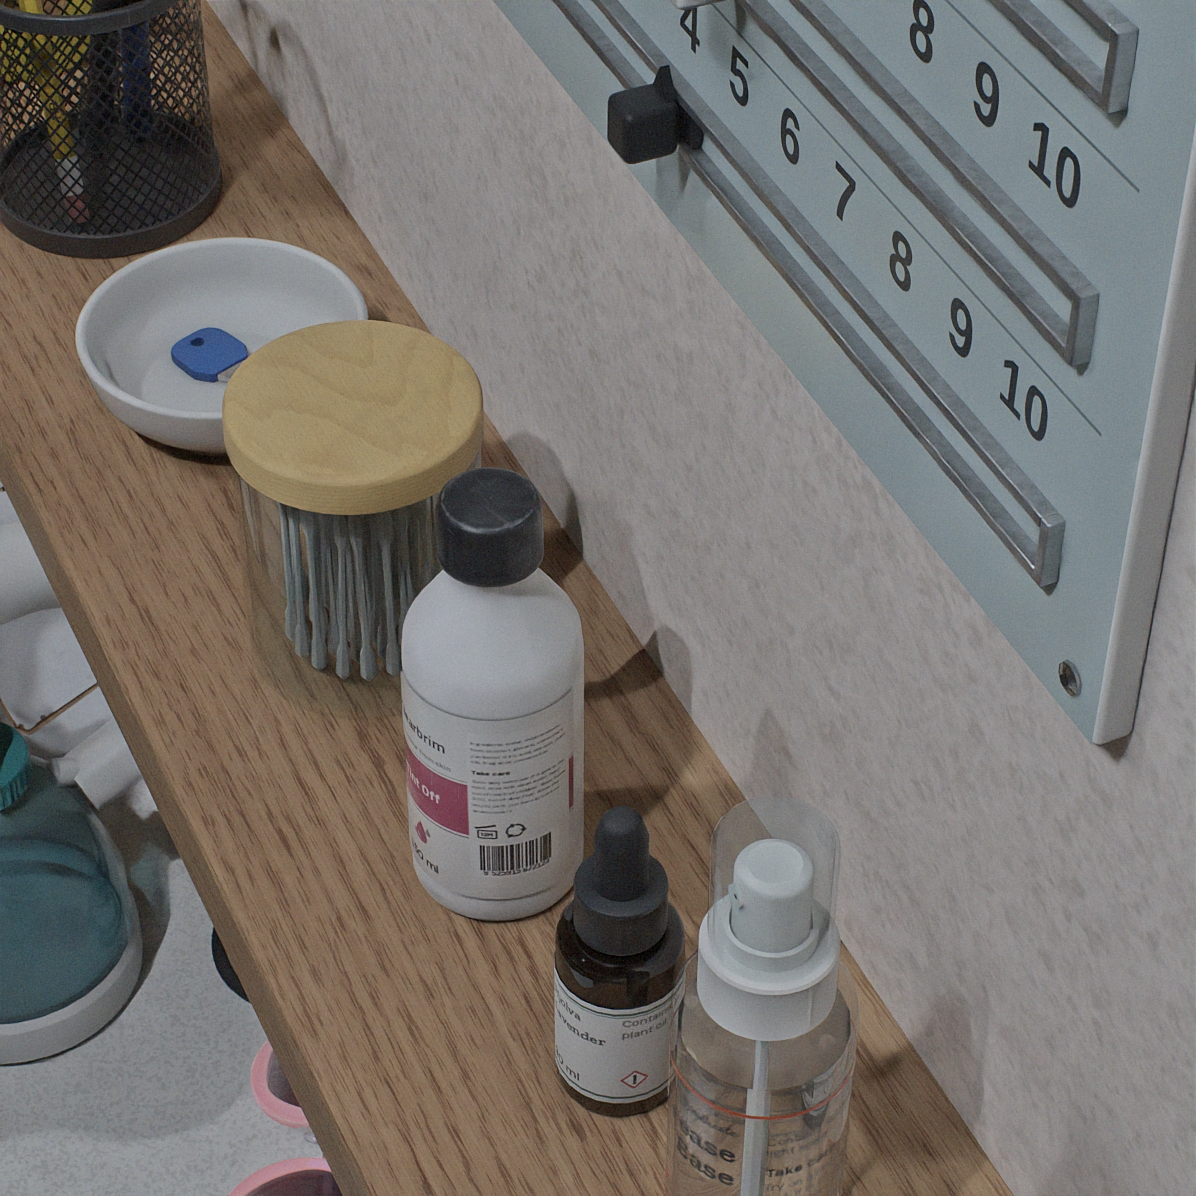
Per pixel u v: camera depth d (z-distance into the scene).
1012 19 0.563
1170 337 0.554
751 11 0.670
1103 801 0.654
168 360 1.000
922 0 0.603
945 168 0.615
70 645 1.367
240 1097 1.185
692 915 0.832
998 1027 0.743
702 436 0.814
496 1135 0.778
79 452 0.977
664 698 0.894
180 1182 1.155
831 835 0.811
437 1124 0.780
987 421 0.630
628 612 0.915
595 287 0.859
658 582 0.881
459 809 0.798
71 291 1.039
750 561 0.808
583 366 0.888
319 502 0.827
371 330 0.870
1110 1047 0.686
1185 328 0.554
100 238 1.046
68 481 0.966
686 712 0.890
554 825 0.808
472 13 0.889
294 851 0.850
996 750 0.697
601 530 0.916
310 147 1.098
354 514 0.829
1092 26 0.545
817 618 0.776
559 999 0.763
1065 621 0.623
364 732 0.884
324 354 0.861
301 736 0.883
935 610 0.706
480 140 0.916
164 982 1.227
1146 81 0.533
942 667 0.712
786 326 0.714
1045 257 0.578
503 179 0.907
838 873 0.814
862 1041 0.800
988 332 0.618
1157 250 0.546
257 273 1.011
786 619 0.796
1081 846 0.670
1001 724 0.691
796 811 0.830
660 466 0.852
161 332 1.005
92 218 1.042
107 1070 1.194
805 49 0.656
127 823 1.291
